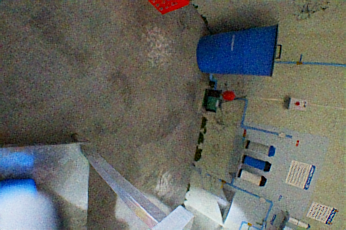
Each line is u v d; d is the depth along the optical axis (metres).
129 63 0.930
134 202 0.325
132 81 0.980
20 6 0.433
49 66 0.578
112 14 0.761
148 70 1.080
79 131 0.749
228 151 1.844
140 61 1.001
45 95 0.588
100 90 0.806
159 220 0.279
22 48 0.479
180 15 1.253
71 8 0.589
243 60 1.312
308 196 1.209
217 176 1.913
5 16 0.405
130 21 0.865
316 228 1.098
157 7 0.999
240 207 1.660
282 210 1.354
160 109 1.287
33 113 0.559
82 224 0.645
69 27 0.606
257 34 1.181
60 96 0.642
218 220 1.836
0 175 0.363
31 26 0.485
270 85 1.565
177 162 1.752
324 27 1.114
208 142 2.041
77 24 0.631
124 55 0.887
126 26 0.851
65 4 0.564
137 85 1.023
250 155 1.651
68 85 0.662
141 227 1.396
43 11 0.504
